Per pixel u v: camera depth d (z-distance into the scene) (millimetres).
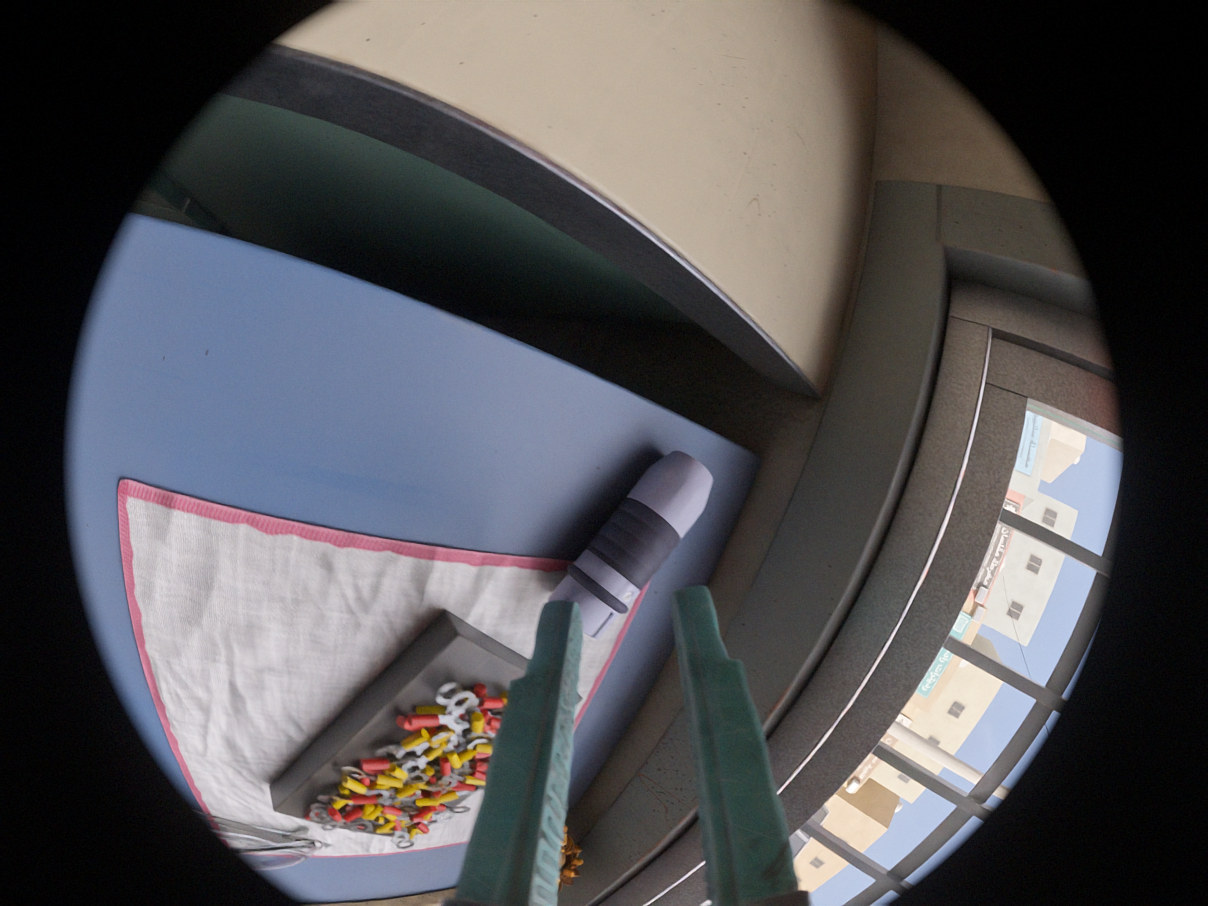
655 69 91
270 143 115
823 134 149
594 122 90
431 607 134
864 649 184
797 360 184
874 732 166
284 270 77
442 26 55
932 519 172
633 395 158
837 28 131
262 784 103
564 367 136
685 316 246
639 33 82
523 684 93
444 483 125
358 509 110
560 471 149
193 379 70
